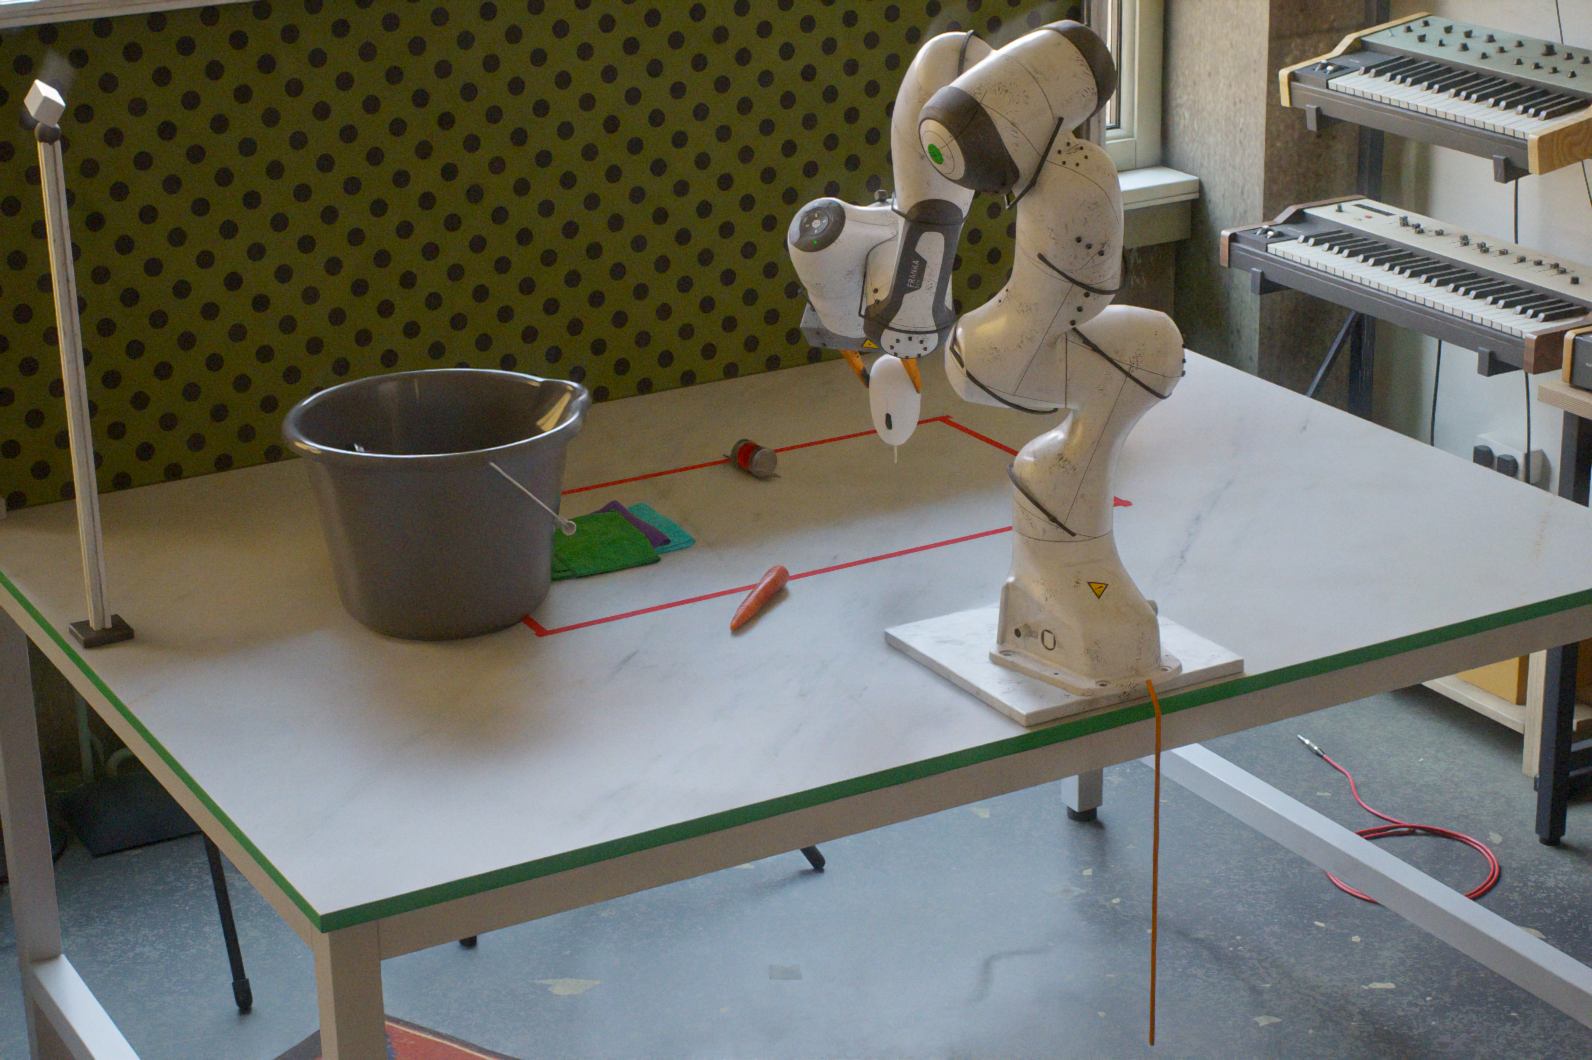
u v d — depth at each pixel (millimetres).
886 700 3266
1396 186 5836
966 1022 4297
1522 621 3499
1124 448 4062
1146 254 6001
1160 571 3619
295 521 3855
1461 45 5195
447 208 4100
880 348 3369
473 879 2888
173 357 3967
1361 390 5867
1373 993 4351
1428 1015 4288
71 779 5153
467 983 4438
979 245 4552
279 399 4059
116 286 3901
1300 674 3347
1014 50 3020
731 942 4541
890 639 3412
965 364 3214
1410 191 5802
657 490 3939
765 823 3053
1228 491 3888
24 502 3923
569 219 4197
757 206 4341
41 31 3758
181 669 3393
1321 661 3357
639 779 3086
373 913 2844
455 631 3439
